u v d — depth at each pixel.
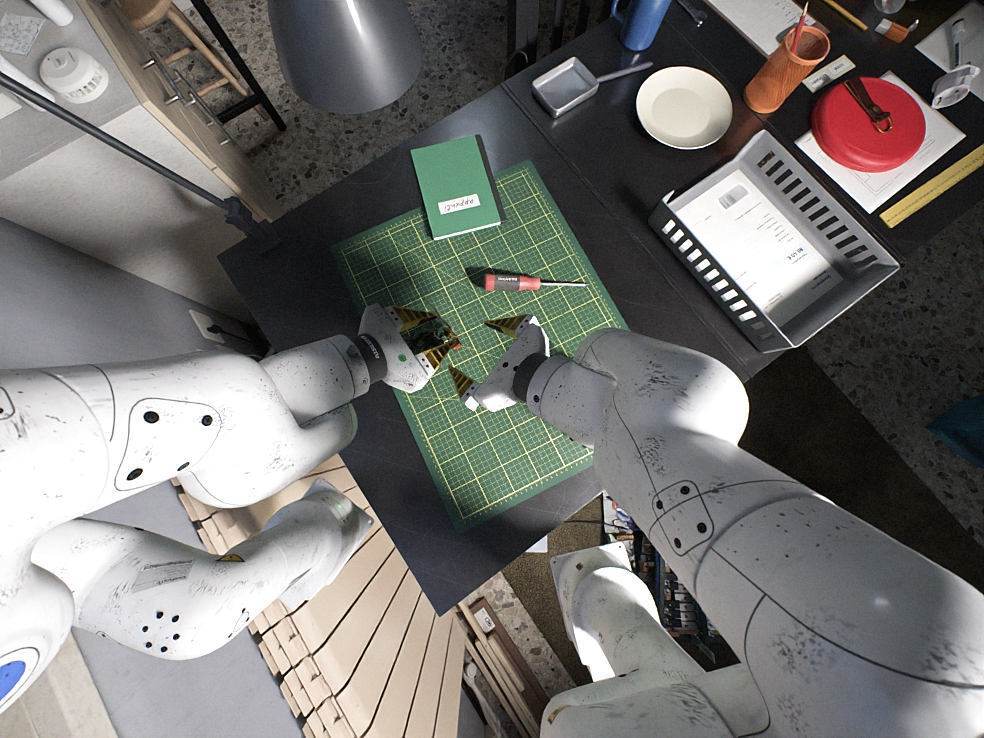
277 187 1.519
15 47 0.674
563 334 0.597
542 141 0.666
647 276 0.617
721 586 0.133
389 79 0.330
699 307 0.607
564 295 0.609
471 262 0.621
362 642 0.662
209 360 0.226
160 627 0.268
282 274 0.622
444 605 0.527
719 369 0.198
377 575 0.857
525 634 1.209
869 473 1.282
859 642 0.097
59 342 0.626
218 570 0.307
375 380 0.393
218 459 0.215
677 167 0.655
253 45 1.651
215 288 1.119
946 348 1.376
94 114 0.648
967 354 1.371
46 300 0.655
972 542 1.238
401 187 0.651
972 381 1.352
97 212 0.753
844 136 0.638
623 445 0.214
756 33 0.703
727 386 0.191
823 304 0.602
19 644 0.140
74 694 0.360
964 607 0.095
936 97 0.668
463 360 0.590
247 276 0.622
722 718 0.143
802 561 0.116
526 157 0.661
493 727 1.045
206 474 0.214
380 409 0.579
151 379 0.182
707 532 0.145
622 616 0.388
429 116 1.577
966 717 0.085
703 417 0.190
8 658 0.137
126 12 1.129
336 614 0.647
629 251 0.626
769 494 0.141
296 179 1.525
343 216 0.642
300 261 0.626
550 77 0.684
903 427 1.323
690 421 0.192
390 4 0.302
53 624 0.154
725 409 0.189
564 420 0.318
